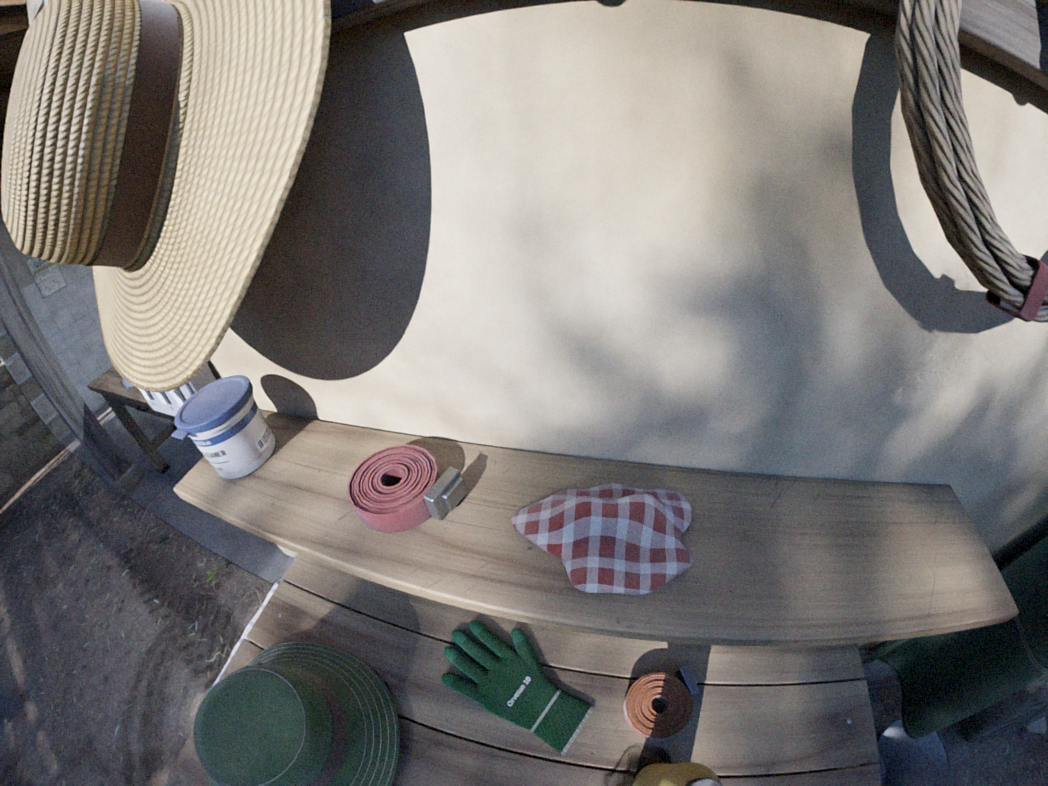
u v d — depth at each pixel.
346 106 0.211
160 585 1.254
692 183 0.202
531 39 0.168
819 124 0.155
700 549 0.271
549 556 0.280
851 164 0.162
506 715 0.380
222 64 0.127
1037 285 0.093
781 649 0.412
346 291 0.314
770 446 0.310
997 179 0.120
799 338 0.243
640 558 0.258
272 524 0.306
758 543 0.267
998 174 0.118
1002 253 0.098
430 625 0.496
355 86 0.201
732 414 0.299
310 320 0.346
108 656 0.894
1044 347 0.160
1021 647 0.239
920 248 0.173
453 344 0.324
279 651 0.420
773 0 0.119
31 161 0.073
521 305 0.285
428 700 0.405
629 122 0.189
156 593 1.215
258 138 0.143
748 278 0.229
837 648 0.389
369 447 0.393
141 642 1.000
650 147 0.195
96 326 2.553
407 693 0.411
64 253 0.123
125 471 1.742
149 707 0.789
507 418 0.363
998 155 0.111
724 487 0.320
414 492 0.305
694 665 0.420
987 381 0.201
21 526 1.341
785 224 0.199
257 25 0.119
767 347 0.255
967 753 0.446
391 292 0.305
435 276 0.286
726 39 0.142
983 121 0.105
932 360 0.214
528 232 0.249
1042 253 0.126
